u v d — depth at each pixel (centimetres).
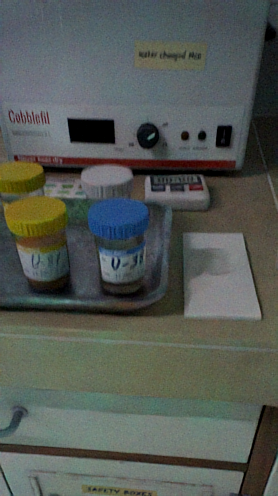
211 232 43.2
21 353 34.4
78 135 51.1
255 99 71.2
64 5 43.6
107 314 33.4
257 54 44.5
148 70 46.2
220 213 46.3
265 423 45.2
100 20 44.0
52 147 52.5
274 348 31.2
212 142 50.2
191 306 33.4
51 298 31.4
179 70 46.0
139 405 45.4
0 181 36.5
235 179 53.2
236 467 51.6
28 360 34.9
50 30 45.0
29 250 32.4
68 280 35.8
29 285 36.2
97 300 31.2
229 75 45.8
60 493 60.8
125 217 31.0
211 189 51.1
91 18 44.0
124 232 30.6
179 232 43.3
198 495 57.1
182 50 44.8
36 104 49.5
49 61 46.7
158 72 46.3
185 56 45.1
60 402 46.4
